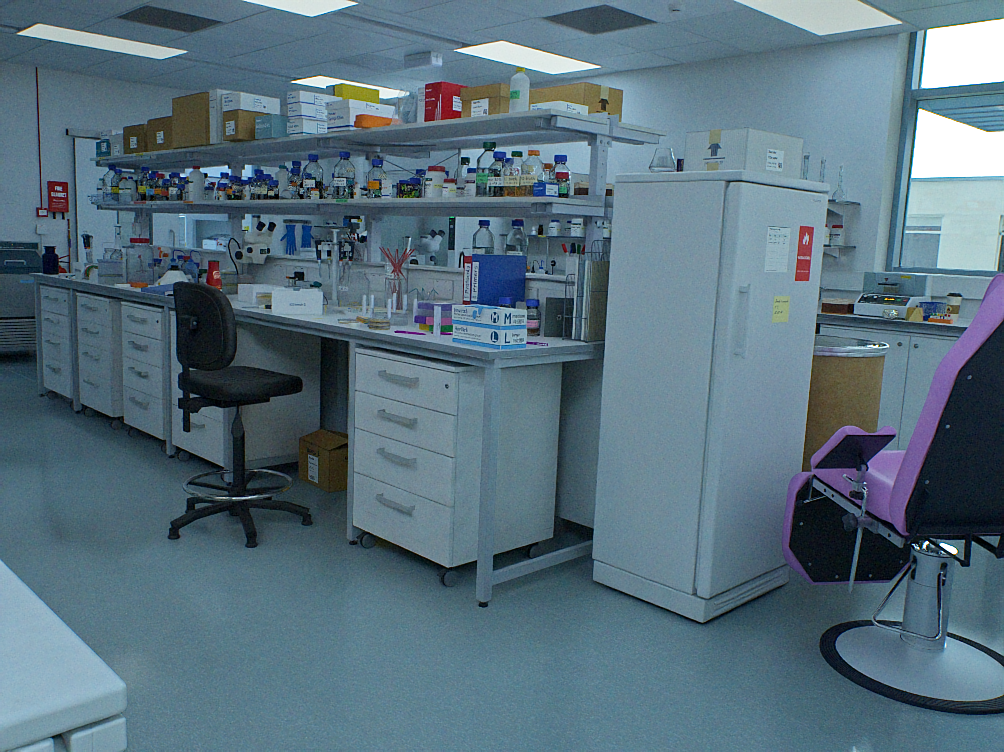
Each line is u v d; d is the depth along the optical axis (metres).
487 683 2.525
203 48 7.065
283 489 3.704
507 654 2.708
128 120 8.852
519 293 3.700
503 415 3.248
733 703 2.470
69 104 8.454
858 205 5.956
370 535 3.573
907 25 5.488
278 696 2.408
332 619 2.904
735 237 2.751
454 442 3.097
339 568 3.351
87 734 0.804
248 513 3.642
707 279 2.834
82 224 8.624
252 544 3.534
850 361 3.439
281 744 2.182
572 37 6.172
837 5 5.120
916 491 2.401
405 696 2.435
